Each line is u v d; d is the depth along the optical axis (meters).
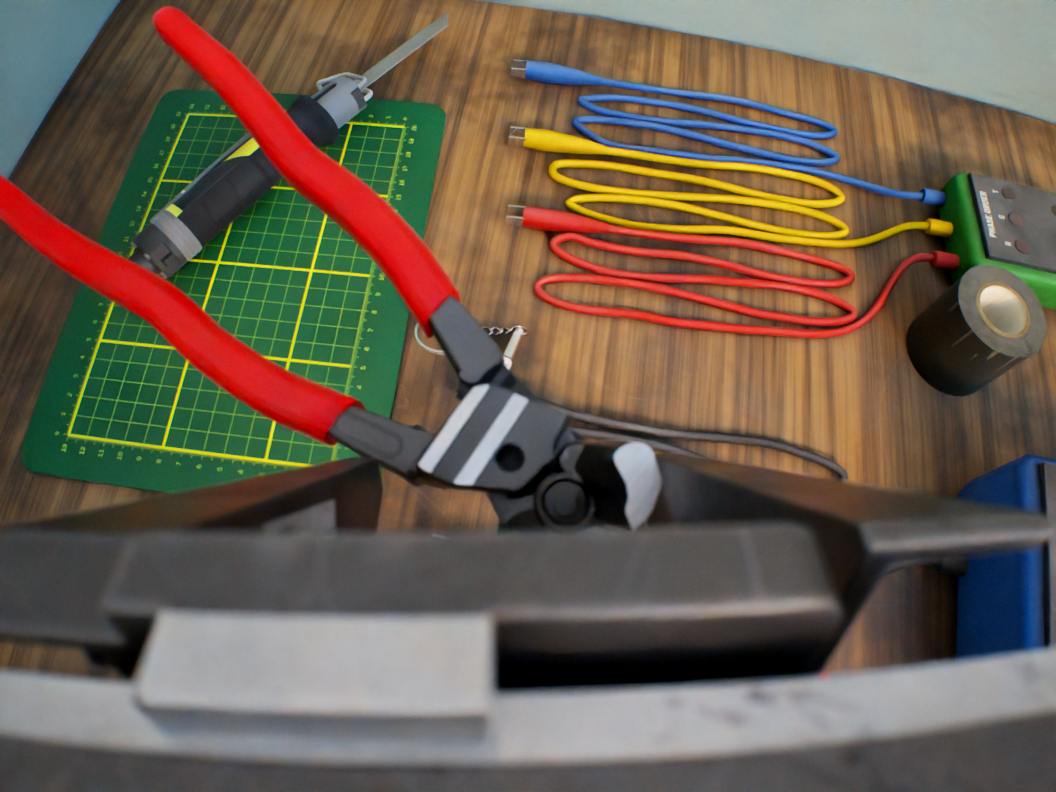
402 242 0.166
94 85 0.393
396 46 0.413
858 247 0.371
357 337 0.330
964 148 0.409
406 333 0.335
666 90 0.402
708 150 0.391
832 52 0.435
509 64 0.410
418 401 0.322
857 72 0.428
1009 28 0.384
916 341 0.338
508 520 0.148
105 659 0.051
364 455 0.155
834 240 0.366
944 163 0.402
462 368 0.158
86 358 0.319
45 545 0.053
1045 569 0.245
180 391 0.315
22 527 0.057
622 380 0.331
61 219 0.353
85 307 0.330
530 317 0.342
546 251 0.358
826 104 0.414
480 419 0.150
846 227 0.370
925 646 0.288
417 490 0.306
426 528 0.299
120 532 0.056
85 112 0.384
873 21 0.406
